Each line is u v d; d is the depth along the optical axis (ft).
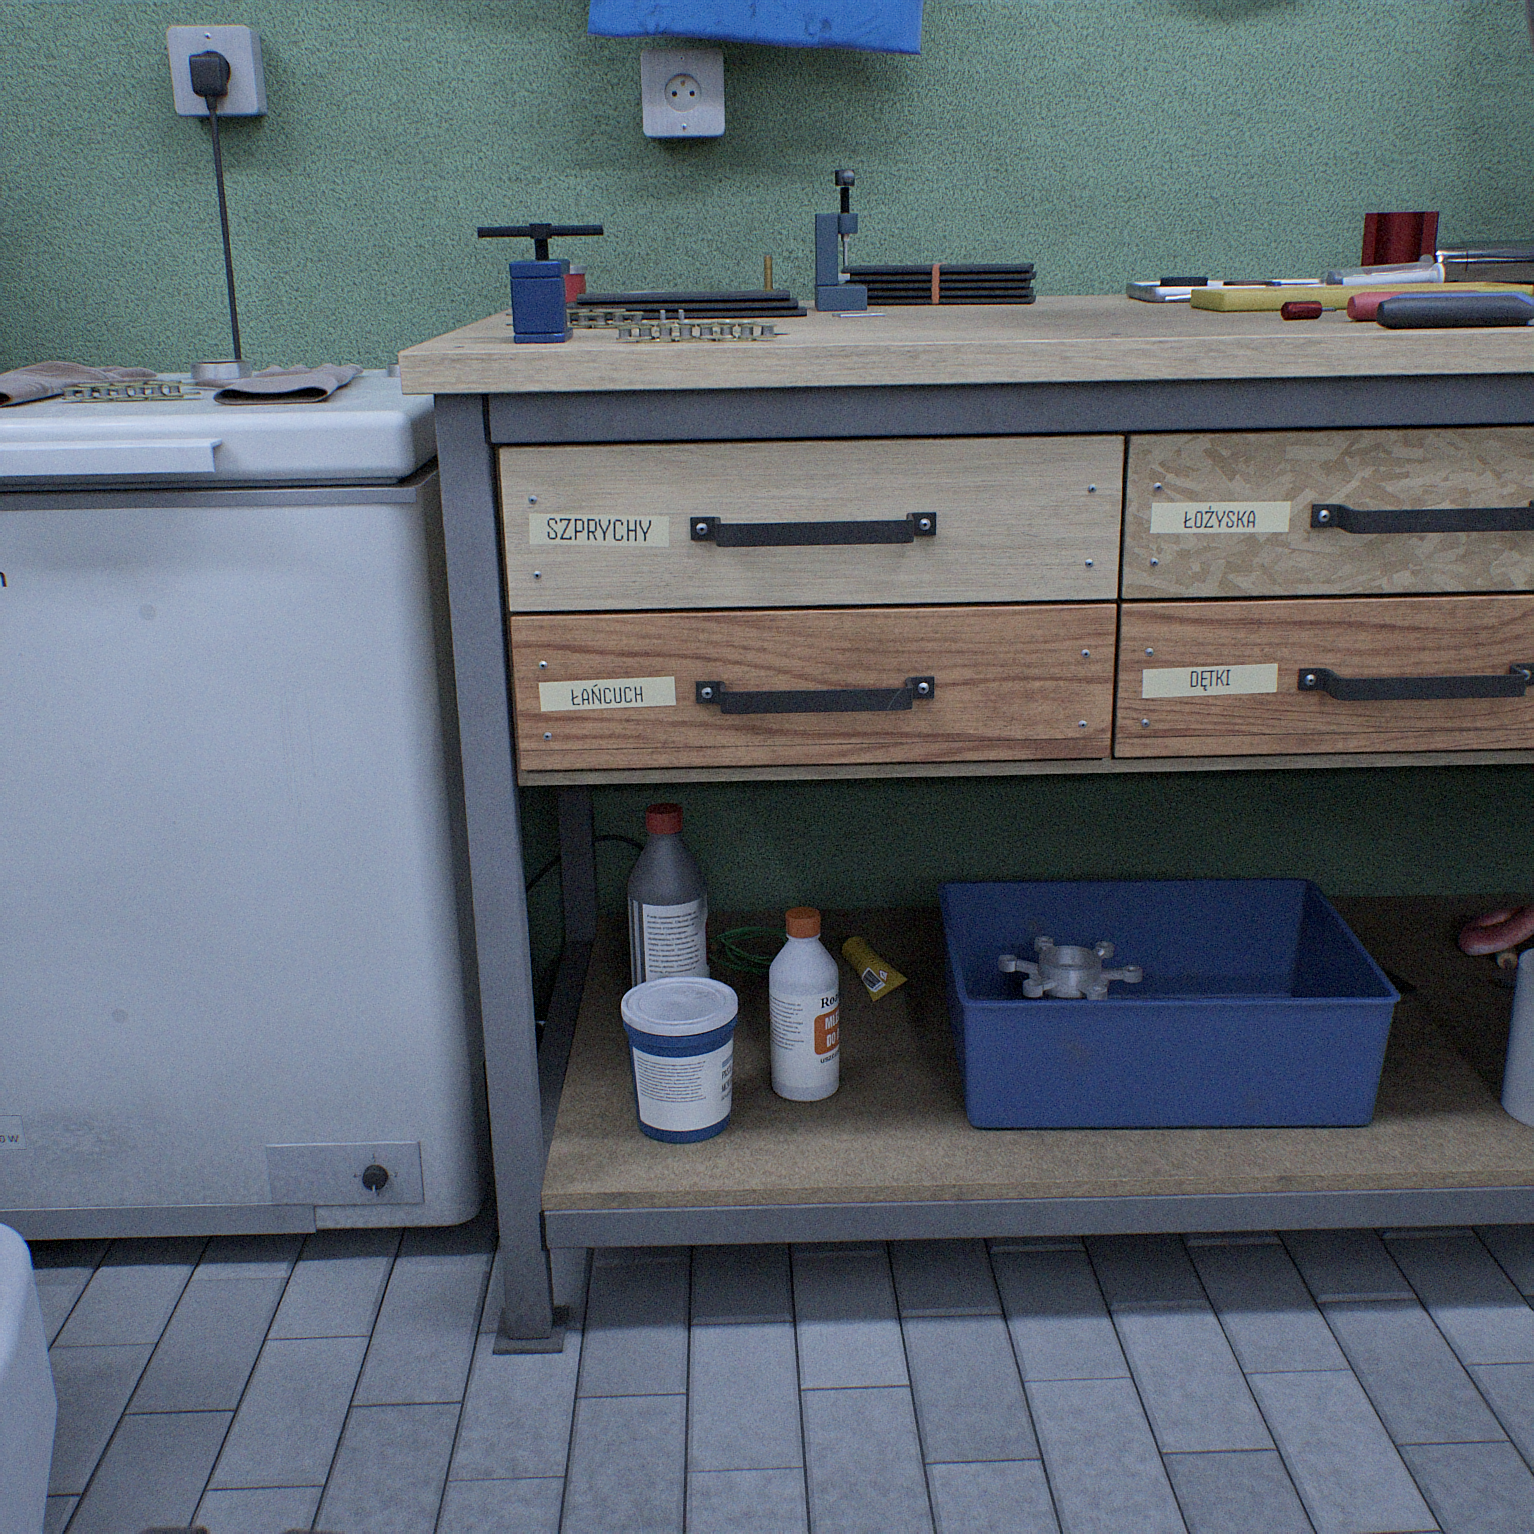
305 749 5.069
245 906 5.221
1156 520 4.450
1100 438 4.384
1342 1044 5.211
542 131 6.205
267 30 6.084
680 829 5.874
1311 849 7.136
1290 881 6.076
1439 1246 5.624
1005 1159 5.187
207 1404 4.979
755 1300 5.411
